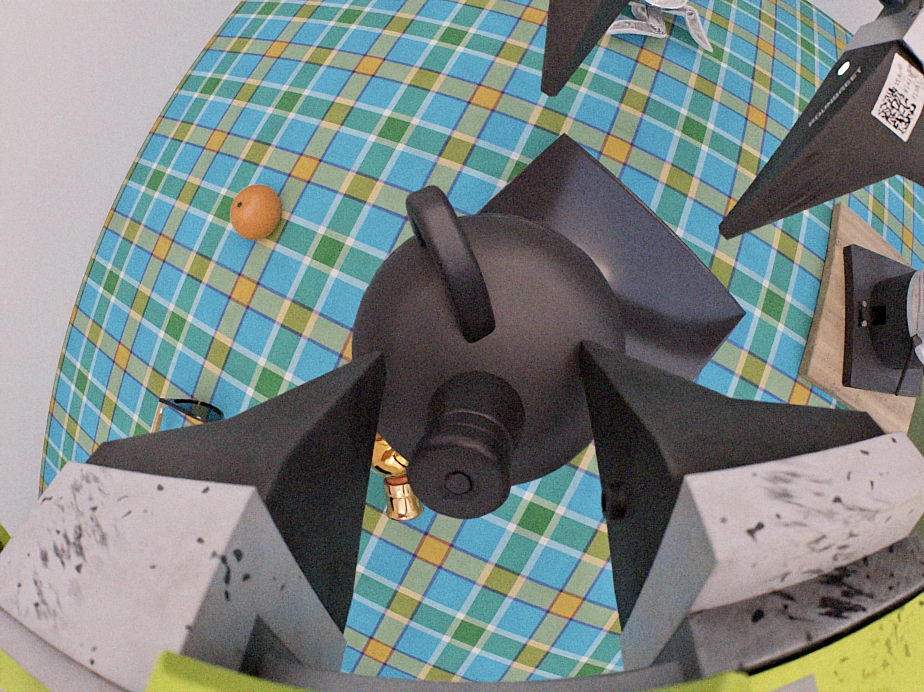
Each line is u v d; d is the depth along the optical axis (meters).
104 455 0.054
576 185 0.363
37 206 0.315
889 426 0.307
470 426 0.090
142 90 0.381
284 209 0.400
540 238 0.105
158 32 0.348
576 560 0.356
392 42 0.400
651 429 0.053
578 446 0.110
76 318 0.427
